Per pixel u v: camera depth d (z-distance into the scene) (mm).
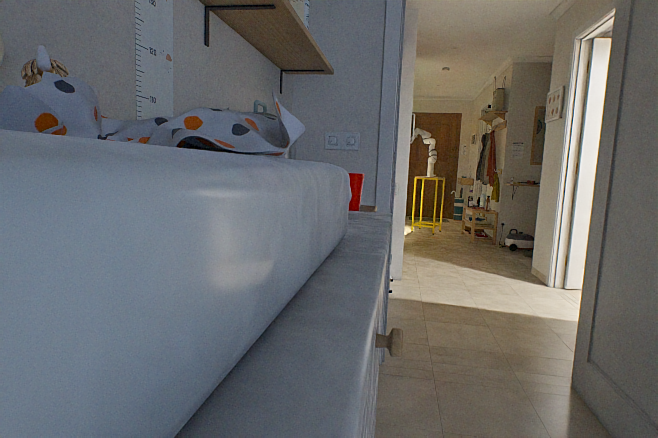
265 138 255
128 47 814
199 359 110
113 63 775
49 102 244
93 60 725
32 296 58
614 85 1725
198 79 1096
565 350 2377
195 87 1083
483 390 1901
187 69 1038
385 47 1916
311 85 2004
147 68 876
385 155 1971
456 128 8606
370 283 266
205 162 124
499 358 2239
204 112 241
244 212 136
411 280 3759
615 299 1620
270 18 1173
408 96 3546
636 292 1483
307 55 1548
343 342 174
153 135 227
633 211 1533
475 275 4041
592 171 3533
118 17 781
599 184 1802
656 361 1349
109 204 74
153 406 90
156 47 903
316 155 2039
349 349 167
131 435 83
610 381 1634
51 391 62
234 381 139
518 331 2637
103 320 73
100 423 73
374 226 532
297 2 1494
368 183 2013
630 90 1604
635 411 1448
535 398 1851
